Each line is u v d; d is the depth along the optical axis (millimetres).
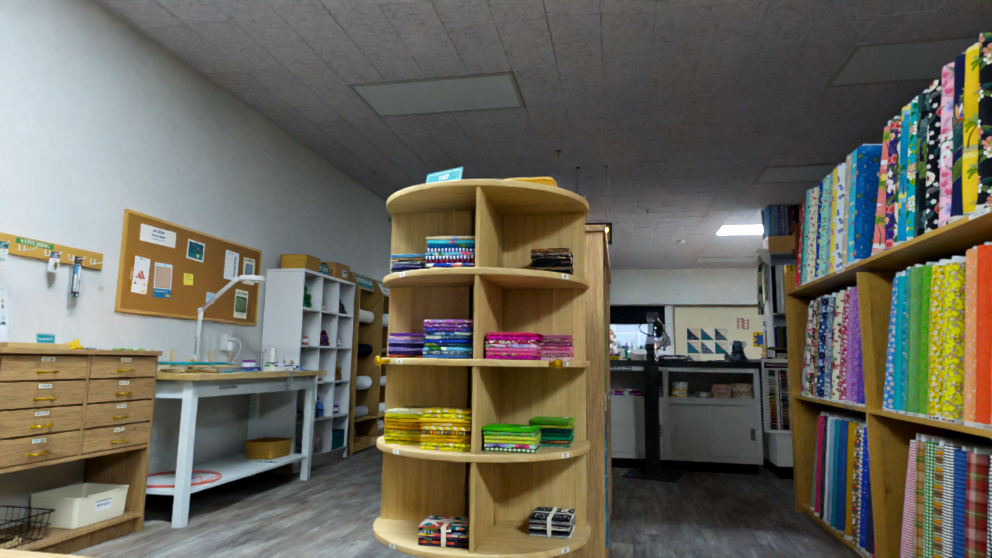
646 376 4988
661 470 5232
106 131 3488
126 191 3623
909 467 2449
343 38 3774
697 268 12620
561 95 4529
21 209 2988
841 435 3208
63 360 2745
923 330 2318
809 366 3652
